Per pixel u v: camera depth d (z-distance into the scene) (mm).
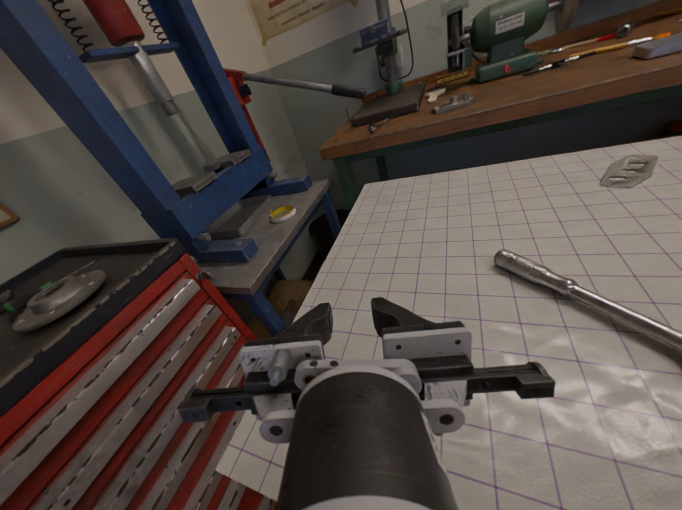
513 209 493
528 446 233
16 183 589
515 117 671
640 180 444
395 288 428
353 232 603
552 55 924
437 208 574
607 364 262
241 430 323
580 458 218
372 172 1626
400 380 103
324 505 62
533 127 1226
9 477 258
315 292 481
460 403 110
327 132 1551
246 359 133
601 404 240
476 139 1331
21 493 281
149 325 377
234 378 516
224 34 1145
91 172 710
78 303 378
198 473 469
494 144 1321
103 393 326
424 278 425
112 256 540
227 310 542
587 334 288
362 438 75
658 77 552
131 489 351
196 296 474
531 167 587
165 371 396
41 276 582
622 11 933
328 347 378
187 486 449
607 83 581
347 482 65
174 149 923
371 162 1586
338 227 1036
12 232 581
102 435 334
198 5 1030
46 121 635
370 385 94
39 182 621
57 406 301
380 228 582
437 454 83
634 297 304
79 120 505
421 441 80
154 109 865
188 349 430
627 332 278
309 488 67
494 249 428
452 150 1400
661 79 553
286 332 164
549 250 393
